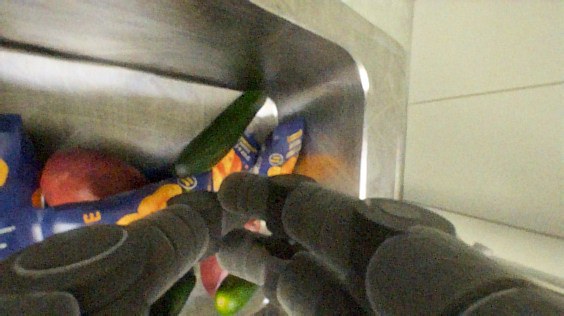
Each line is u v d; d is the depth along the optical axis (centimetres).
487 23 21.4
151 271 5.3
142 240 5.1
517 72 19.8
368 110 21.9
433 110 25.8
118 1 12.6
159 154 24.4
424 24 26.3
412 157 28.1
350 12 18.6
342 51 19.7
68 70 19.3
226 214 8.9
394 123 25.9
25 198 14.5
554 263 18.3
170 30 15.8
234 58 20.7
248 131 31.5
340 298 5.8
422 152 27.0
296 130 26.7
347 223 5.1
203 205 7.9
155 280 5.3
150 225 6.0
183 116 25.7
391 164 26.1
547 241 18.6
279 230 7.2
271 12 14.1
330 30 17.4
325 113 26.4
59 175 14.6
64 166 14.9
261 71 24.3
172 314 22.9
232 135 21.1
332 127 25.5
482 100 21.9
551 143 18.2
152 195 15.1
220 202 8.4
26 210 10.2
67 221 11.0
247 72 24.5
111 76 21.3
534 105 19.0
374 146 23.2
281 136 22.2
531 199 19.3
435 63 25.4
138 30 15.6
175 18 14.4
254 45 18.3
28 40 16.5
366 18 20.9
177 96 25.2
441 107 25.1
